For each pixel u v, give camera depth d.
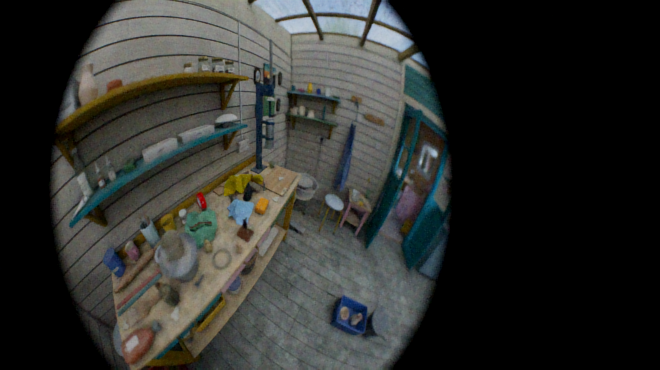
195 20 0.456
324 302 0.994
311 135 1.928
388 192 1.109
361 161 1.465
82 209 0.191
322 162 1.967
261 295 1.161
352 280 1.081
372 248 1.316
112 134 0.350
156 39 0.348
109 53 0.171
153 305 0.365
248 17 0.735
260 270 1.202
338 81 1.271
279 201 0.951
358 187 1.624
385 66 0.655
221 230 0.754
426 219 0.570
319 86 1.501
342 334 0.670
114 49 0.185
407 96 0.552
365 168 1.445
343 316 0.797
